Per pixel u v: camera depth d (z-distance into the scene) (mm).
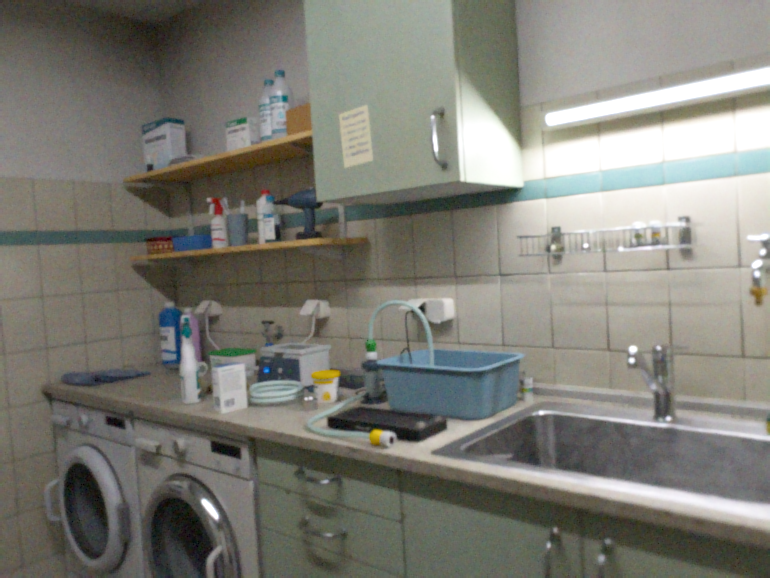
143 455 2050
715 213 1455
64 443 2437
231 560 1734
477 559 1243
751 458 1301
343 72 1744
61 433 2446
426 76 1567
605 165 1609
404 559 1369
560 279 1710
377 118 1678
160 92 2899
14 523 2400
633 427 1454
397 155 1643
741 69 1358
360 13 1690
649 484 1435
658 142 1524
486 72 1620
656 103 1464
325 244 2025
